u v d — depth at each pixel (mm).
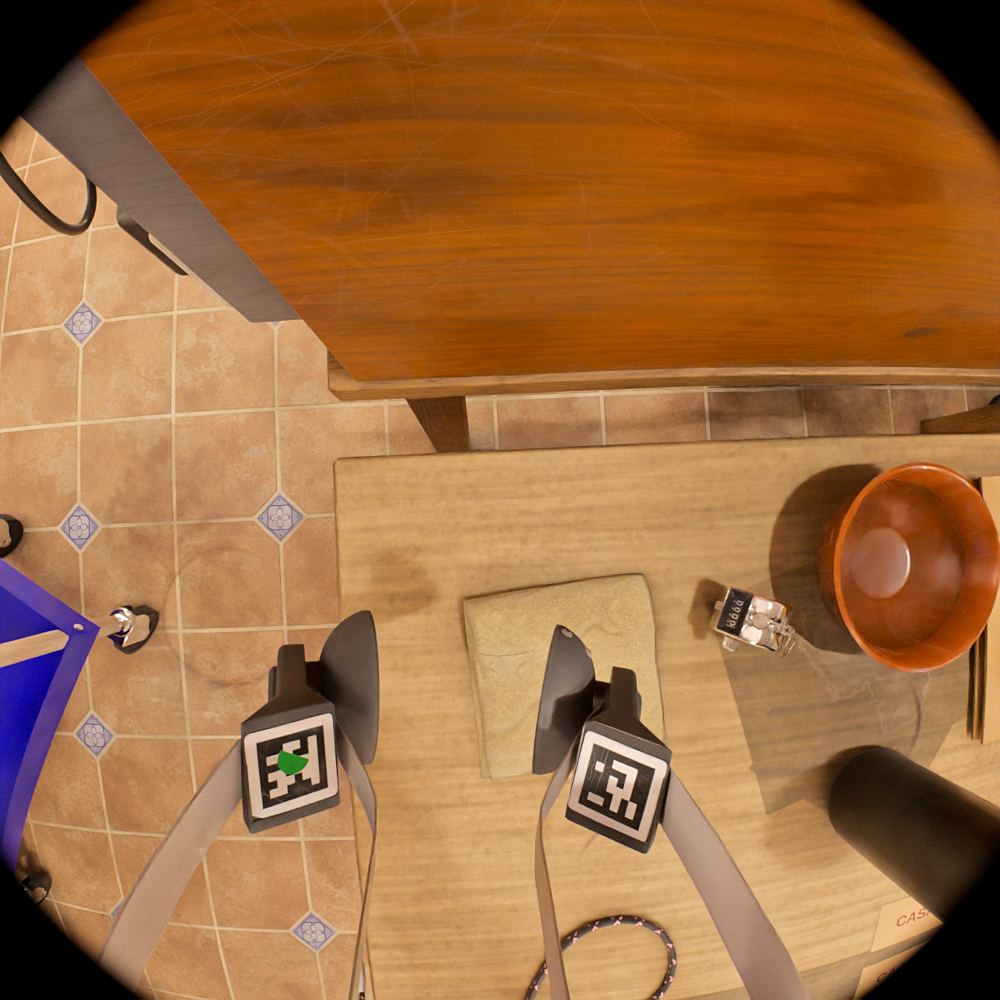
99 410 1064
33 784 817
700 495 353
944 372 354
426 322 243
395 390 343
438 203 150
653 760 105
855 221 162
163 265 1081
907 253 182
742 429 1115
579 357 309
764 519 354
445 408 541
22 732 832
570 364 323
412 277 197
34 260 1070
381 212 152
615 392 1109
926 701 354
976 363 339
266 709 102
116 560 1053
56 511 1051
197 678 1050
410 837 337
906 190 141
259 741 99
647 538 351
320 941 1036
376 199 146
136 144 149
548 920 72
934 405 1137
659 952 340
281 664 123
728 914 77
